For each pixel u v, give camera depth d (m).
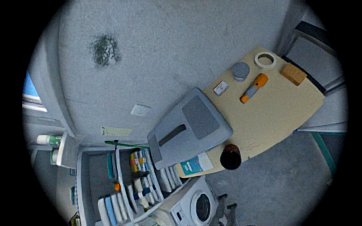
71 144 0.206
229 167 0.208
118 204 0.295
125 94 0.250
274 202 0.361
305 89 0.127
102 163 0.576
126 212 0.284
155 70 0.234
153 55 0.190
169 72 0.264
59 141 0.130
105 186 0.448
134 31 0.117
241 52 0.285
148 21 0.111
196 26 0.156
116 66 0.161
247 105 0.283
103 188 0.420
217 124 0.187
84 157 0.346
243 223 0.440
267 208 0.376
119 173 0.450
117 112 0.297
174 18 0.125
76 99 0.143
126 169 0.759
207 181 0.983
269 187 0.486
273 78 0.219
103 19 0.064
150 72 0.232
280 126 0.186
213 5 0.110
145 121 0.466
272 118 0.211
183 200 0.549
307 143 0.339
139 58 0.178
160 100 0.370
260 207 0.436
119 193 0.356
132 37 0.126
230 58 0.302
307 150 0.321
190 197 0.620
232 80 0.341
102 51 0.111
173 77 0.290
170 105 0.439
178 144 0.252
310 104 0.112
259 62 0.244
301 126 0.407
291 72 0.154
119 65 0.163
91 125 0.261
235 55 0.293
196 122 0.225
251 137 0.251
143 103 0.334
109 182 0.508
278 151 0.562
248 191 0.625
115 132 0.410
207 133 0.199
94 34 0.074
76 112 0.169
